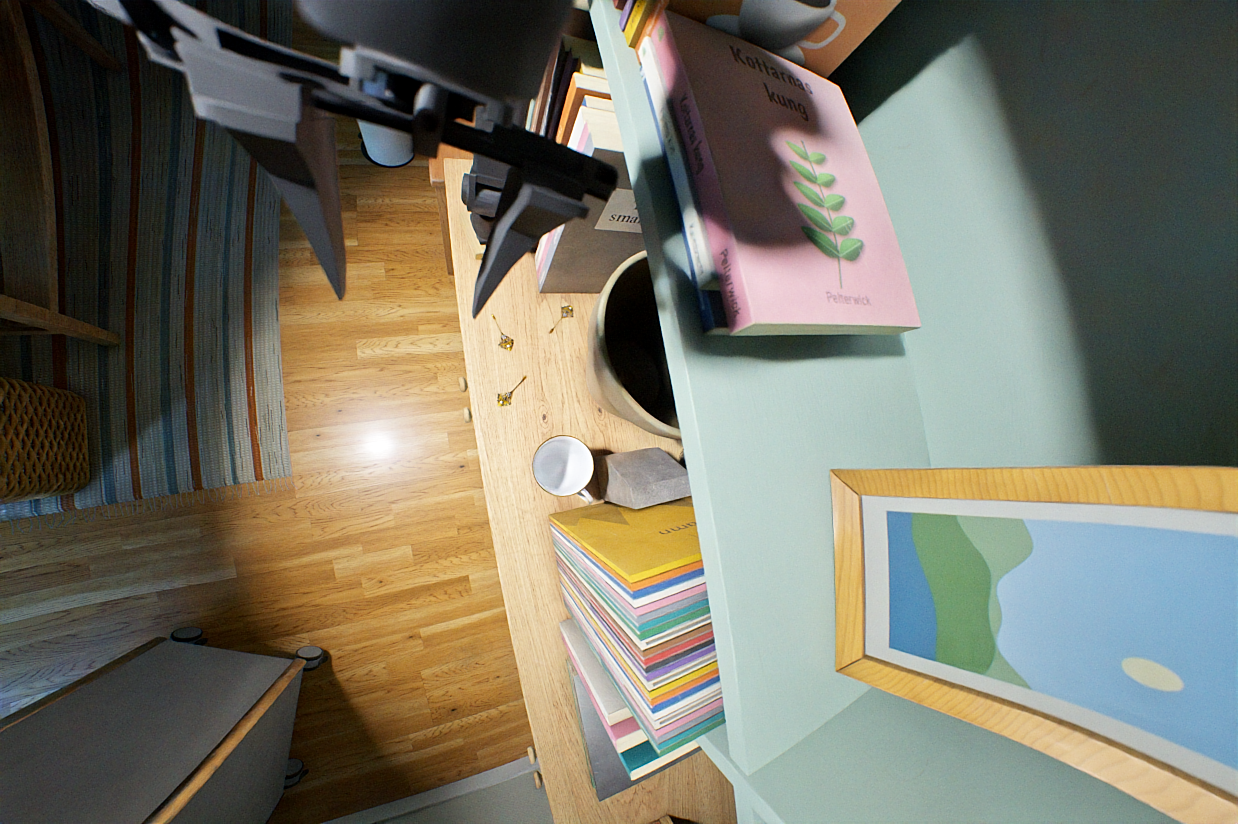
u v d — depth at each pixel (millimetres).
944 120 242
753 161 195
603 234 424
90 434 738
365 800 885
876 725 220
